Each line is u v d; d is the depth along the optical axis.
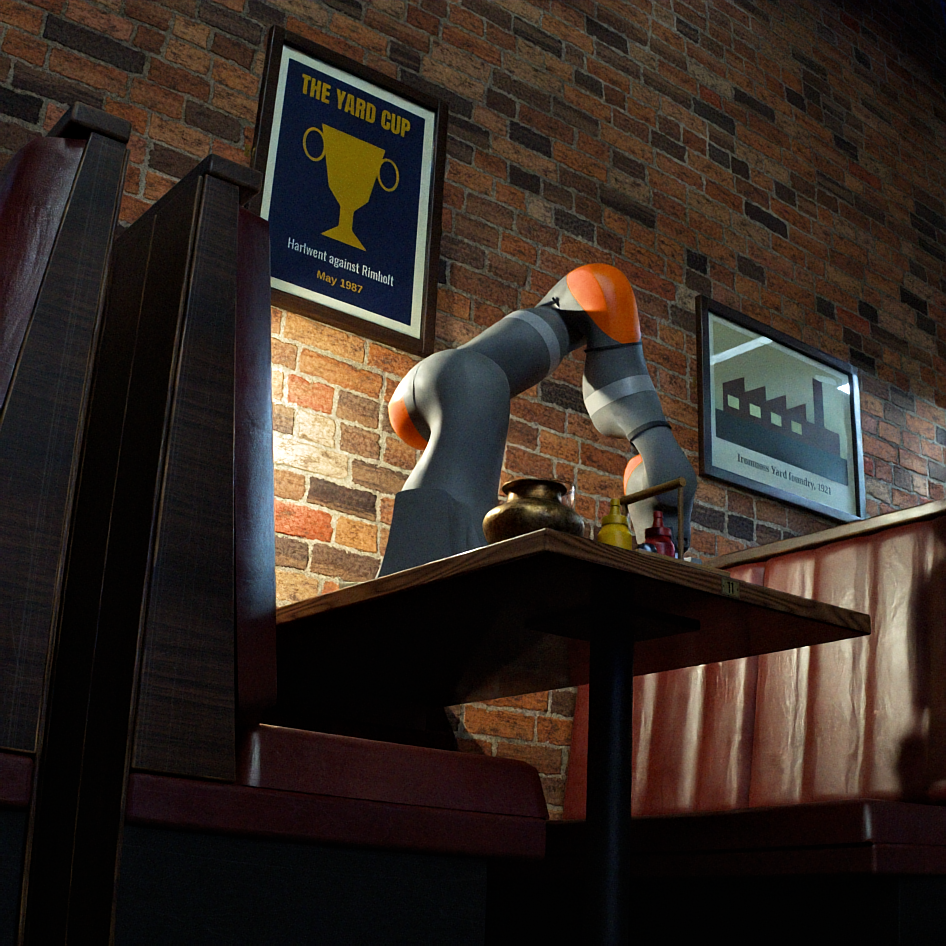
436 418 2.202
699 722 2.881
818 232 4.514
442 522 2.079
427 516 2.090
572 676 2.544
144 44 2.937
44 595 1.261
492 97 3.628
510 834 1.544
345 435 3.033
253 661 1.402
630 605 1.961
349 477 3.012
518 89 3.705
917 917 2.026
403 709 2.899
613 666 2.032
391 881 1.437
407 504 2.107
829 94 4.824
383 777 1.467
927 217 5.072
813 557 2.795
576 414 3.524
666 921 2.389
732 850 2.208
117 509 1.446
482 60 3.641
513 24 3.766
